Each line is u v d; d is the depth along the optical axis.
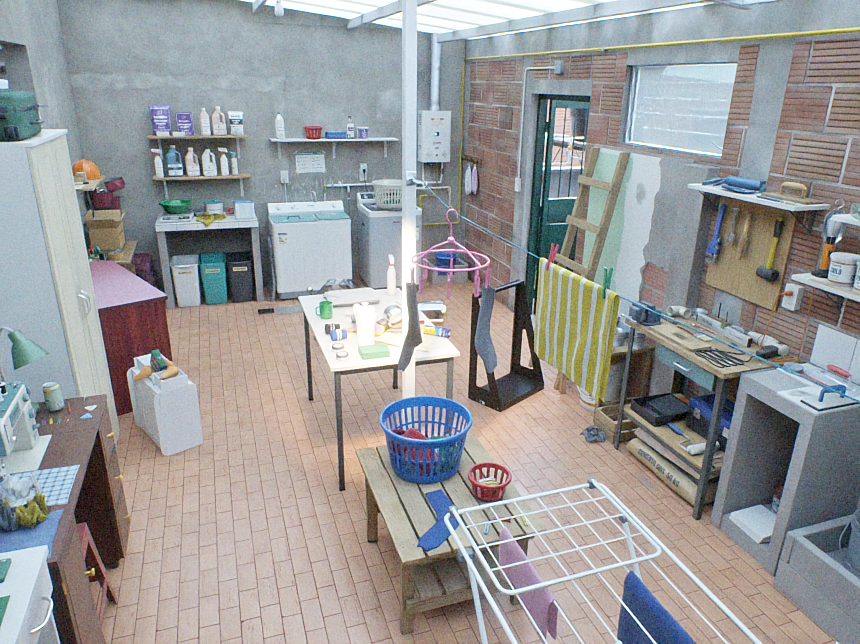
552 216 5.899
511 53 5.783
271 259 6.376
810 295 3.093
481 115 6.540
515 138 5.876
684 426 3.636
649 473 3.714
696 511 3.303
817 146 2.976
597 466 3.771
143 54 5.811
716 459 3.317
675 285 3.880
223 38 5.982
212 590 2.796
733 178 3.381
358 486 3.537
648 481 3.638
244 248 6.709
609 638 2.595
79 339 3.105
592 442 4.026
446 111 6.758
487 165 6.527
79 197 5.548
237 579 2.862
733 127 3.439
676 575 2.939
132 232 6.294
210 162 6.189
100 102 5.828
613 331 1.444
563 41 4.942
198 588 2.806
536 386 4.648
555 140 7.149
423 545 2.414
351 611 2.701
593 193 4.728
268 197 6.612
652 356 4.286
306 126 6.459
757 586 2.884
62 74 5.397
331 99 6.488
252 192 6.543
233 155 6.258
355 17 5.934
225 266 6.707
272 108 6.331
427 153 6.836
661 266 4.087
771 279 3.226
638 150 4.217
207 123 6.049
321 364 5.054
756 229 3.342
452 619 2.671
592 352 1.521
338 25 6.273
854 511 2.977
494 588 2.629
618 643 1.461
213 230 6.542
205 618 2.650
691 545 3.134
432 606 2.547
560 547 3.102
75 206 3.336
